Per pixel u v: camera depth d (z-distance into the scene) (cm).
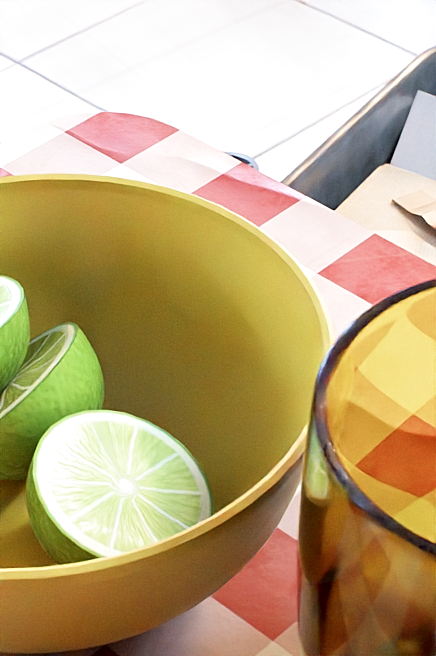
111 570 29.2
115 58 194.7
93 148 48.4
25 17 202.7
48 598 29.5
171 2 205.0
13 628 30.5
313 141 180.8
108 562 29.2
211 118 184.5
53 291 39.5
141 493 34.0
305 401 34.7
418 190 91.7
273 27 199.9
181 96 188.1
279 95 188.0
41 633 30.7
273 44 196.8
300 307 35.5
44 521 32.9
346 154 92.8
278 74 191.5
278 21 201.0
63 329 36.8
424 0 205.1
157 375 39.0
